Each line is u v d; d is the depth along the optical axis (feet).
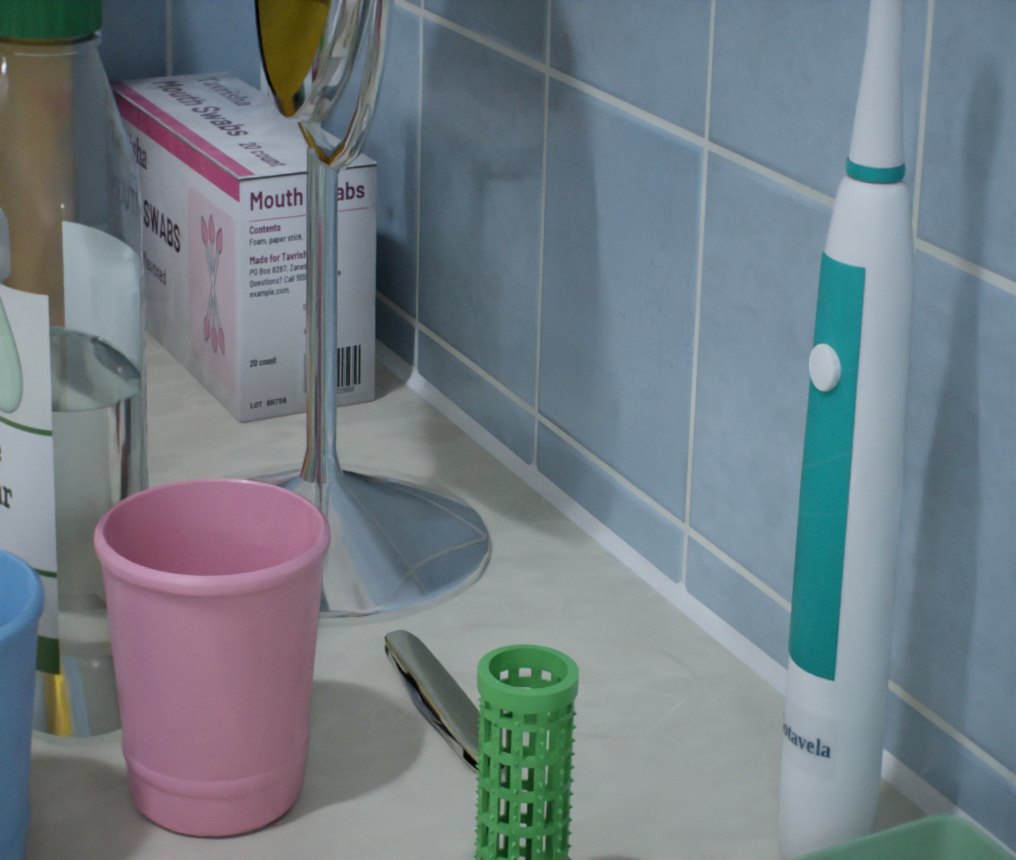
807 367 2.105
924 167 1.908
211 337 2.859
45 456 1.927
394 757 2.030
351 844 1.888
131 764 1.895
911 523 1.977
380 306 3.052
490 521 2.543
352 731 2.072
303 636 1.872
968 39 1.834
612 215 2.424
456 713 2.073
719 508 2.280
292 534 1.964
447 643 2.250
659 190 2.326
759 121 2.137
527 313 2.639
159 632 1.816
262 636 1.829
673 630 2.300
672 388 2.342
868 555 1.780
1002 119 1.805
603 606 2.346
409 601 2.303
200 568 1.994
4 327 1.916
